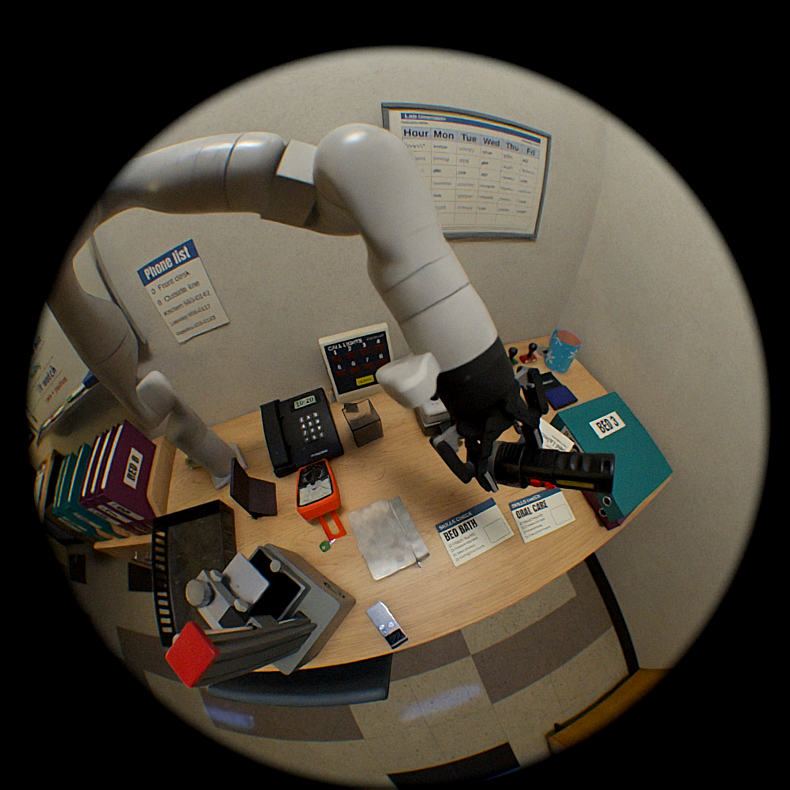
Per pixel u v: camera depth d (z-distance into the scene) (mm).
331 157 101
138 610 777
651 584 564
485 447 235
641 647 507
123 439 476
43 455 353
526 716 539
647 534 620
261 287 477
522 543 469
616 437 494
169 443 671
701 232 191
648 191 279
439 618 395
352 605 397
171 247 317
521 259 613
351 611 410
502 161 372
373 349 661
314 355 672
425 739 531
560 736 327
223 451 553
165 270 343
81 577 717
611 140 252
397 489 567
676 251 309
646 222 353
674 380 467
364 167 107
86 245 161
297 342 621
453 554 469
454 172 388
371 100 227
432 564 462
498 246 566
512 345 869
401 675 766
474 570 447
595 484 199
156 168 62
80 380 355
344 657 351
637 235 407
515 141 327
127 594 820
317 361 691
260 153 92
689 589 363
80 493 342
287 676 344
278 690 274
